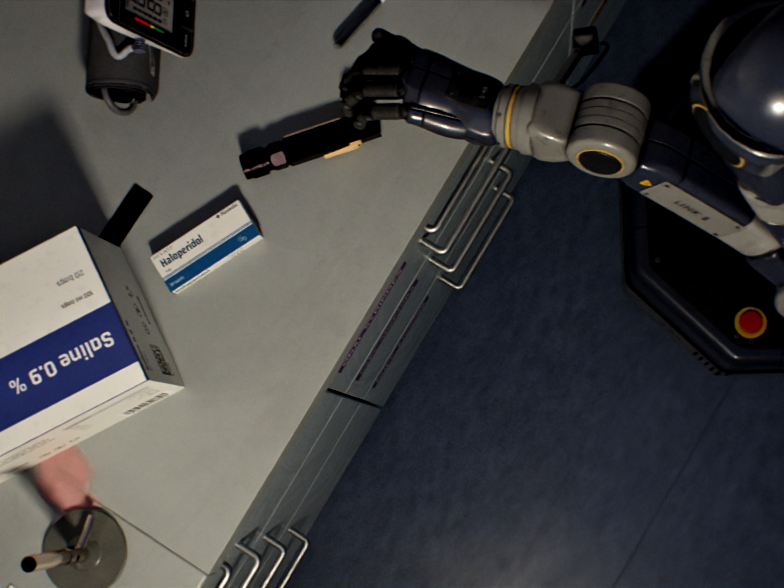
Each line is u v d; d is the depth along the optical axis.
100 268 1.276
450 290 2.129
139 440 1.375
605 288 2.235
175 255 1.376
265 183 1.396
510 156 1.929
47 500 1.378
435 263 1.764
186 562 1.354
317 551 2.235
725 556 2.156
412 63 1.190
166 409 1.376
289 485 1.715
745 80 0.956
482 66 1.384
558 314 2.239
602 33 2.126
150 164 1.413
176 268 1.374
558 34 1.726
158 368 1.304
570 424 2.212
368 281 1.369
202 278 1.390
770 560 2.147
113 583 1.354
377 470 2.240
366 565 2.222
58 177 1.424
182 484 1.364
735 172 1.126
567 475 2.202
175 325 1.387
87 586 1.353
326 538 2.236
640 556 2.172
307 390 1.361
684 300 1.971
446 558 2.208
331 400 1.650
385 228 1.374
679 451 2.186
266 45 1.415
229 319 1.381
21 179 1.428
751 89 0.955
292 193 1.391
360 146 1.389
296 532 1.919
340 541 2.232
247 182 1.398
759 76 0.949
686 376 2.200
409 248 1.393
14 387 1.253
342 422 1.833
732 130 1.001
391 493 2.233
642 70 2.277
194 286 1.390
